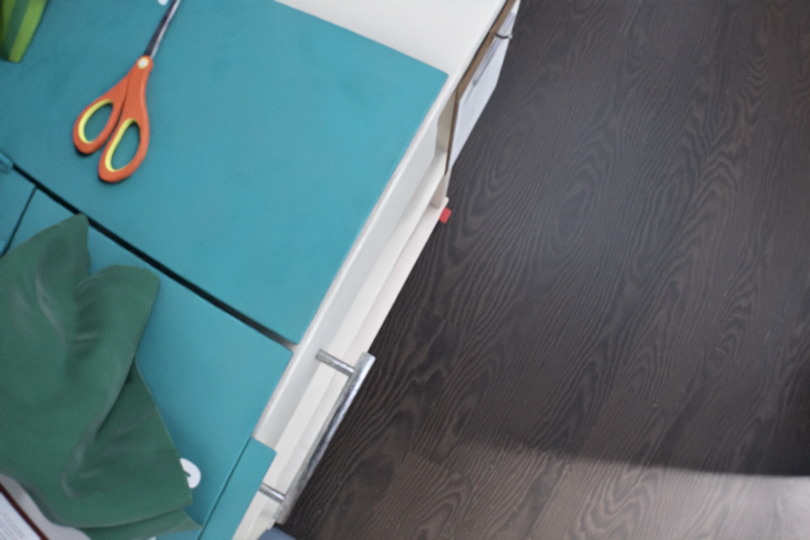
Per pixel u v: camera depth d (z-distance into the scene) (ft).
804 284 4.166
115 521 0.914
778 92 4.431
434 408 4.102
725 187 4.302
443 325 4.187
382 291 3.787
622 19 4.537
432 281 4.235
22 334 0.900
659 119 4.394
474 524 3.967
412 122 1.273
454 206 4.312
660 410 4.057
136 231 1.250
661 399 4.070
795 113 4.400
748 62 4.476
